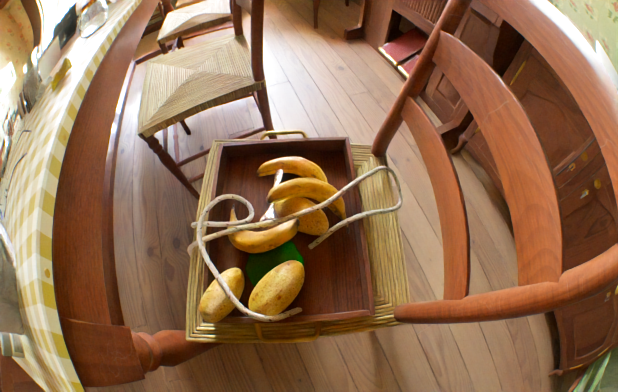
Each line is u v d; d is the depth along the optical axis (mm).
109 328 197
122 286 753
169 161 680
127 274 778
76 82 184
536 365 632
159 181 971
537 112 590
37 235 99
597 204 417
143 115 565
